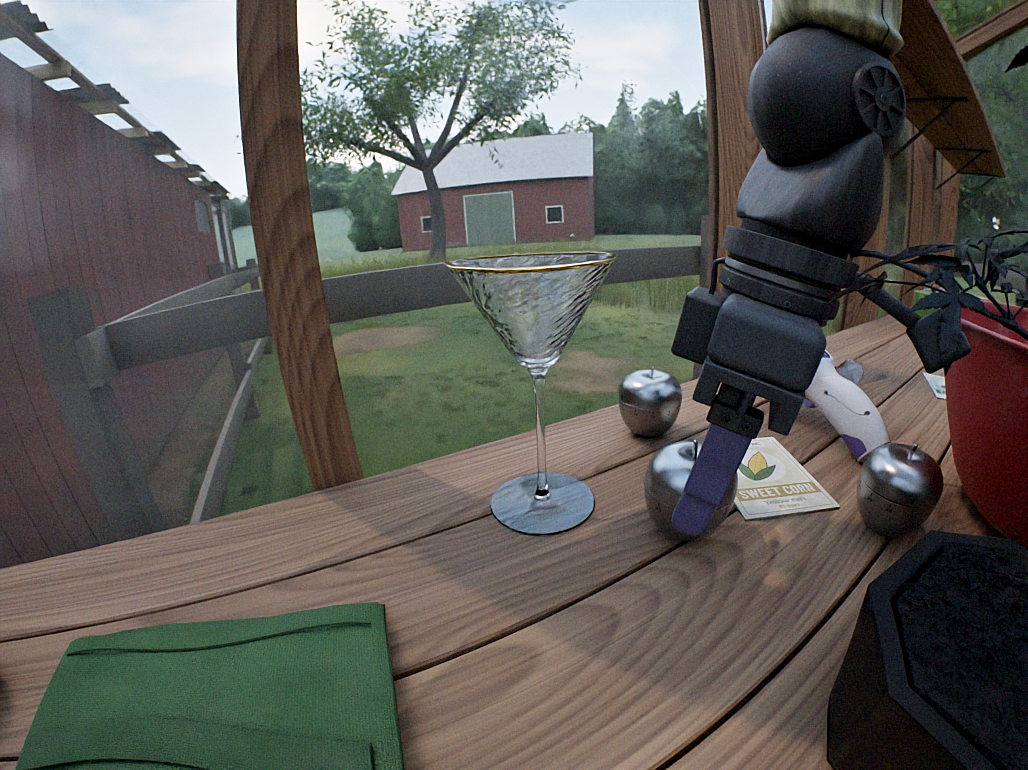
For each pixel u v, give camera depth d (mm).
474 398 2623
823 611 185
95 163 1519
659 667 175
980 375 176
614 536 269
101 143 1566
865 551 217
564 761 137
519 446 393
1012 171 2806
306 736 133
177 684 144
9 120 768
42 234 1086
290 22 217
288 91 237
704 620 197
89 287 1492
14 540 744
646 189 43866
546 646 194
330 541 277
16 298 924
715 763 126
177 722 123
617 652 187
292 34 222
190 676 150
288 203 266
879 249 757
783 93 134
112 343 658
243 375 2425
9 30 582
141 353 695
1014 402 149
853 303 852
